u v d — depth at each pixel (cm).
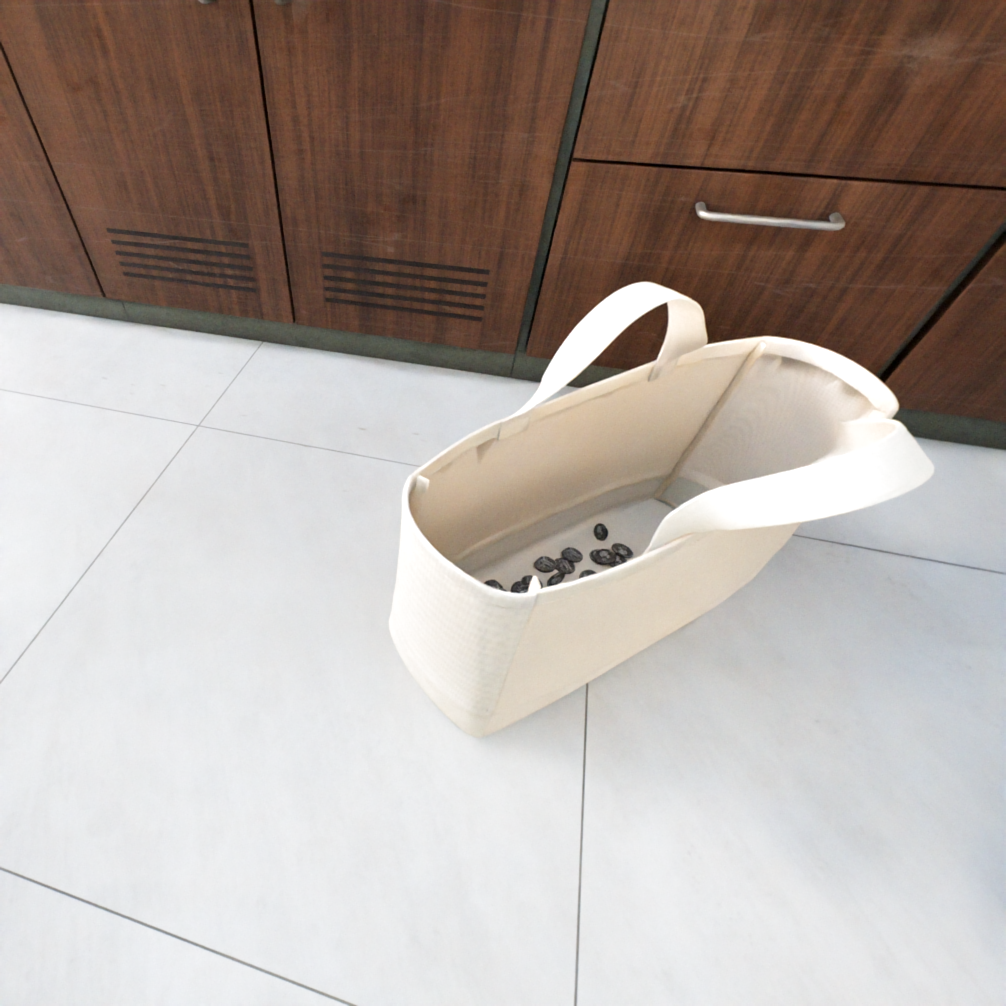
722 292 78.0
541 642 44.8
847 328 77.0
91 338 114.9
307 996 45.9
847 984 45.8
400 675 64.4
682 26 59.3
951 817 53.7
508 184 75.2
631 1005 45.1
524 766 57.5
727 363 61.7
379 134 75.0
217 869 52.0
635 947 47.6
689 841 52.8
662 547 40.9
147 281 104.4
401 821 54.4
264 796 56.1
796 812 54.3
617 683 63.3
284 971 47.0
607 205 73.8
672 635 67.2
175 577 74.3
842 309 75.4
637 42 61.2
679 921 48.7
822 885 50.3
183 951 48.0
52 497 84.6
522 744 59.0
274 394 100.9
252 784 56.9
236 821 54.6
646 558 40.3
